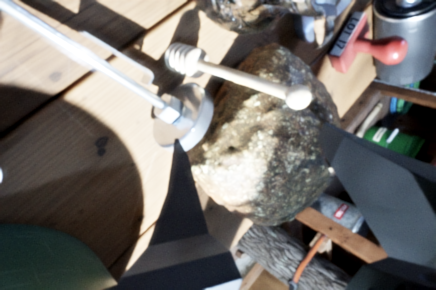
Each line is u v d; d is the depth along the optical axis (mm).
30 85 164
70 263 175
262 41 281
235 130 228
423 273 74
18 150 172
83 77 186
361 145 136
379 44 338
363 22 359
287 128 229
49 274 156
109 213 232
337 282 1464
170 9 205
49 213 198
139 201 248
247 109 230
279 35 294
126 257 261
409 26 369
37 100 169
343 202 1958
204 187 248
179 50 206
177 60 207
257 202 250
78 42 173
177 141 127
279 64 239
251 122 229
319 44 181
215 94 264
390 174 127
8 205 179
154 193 256
